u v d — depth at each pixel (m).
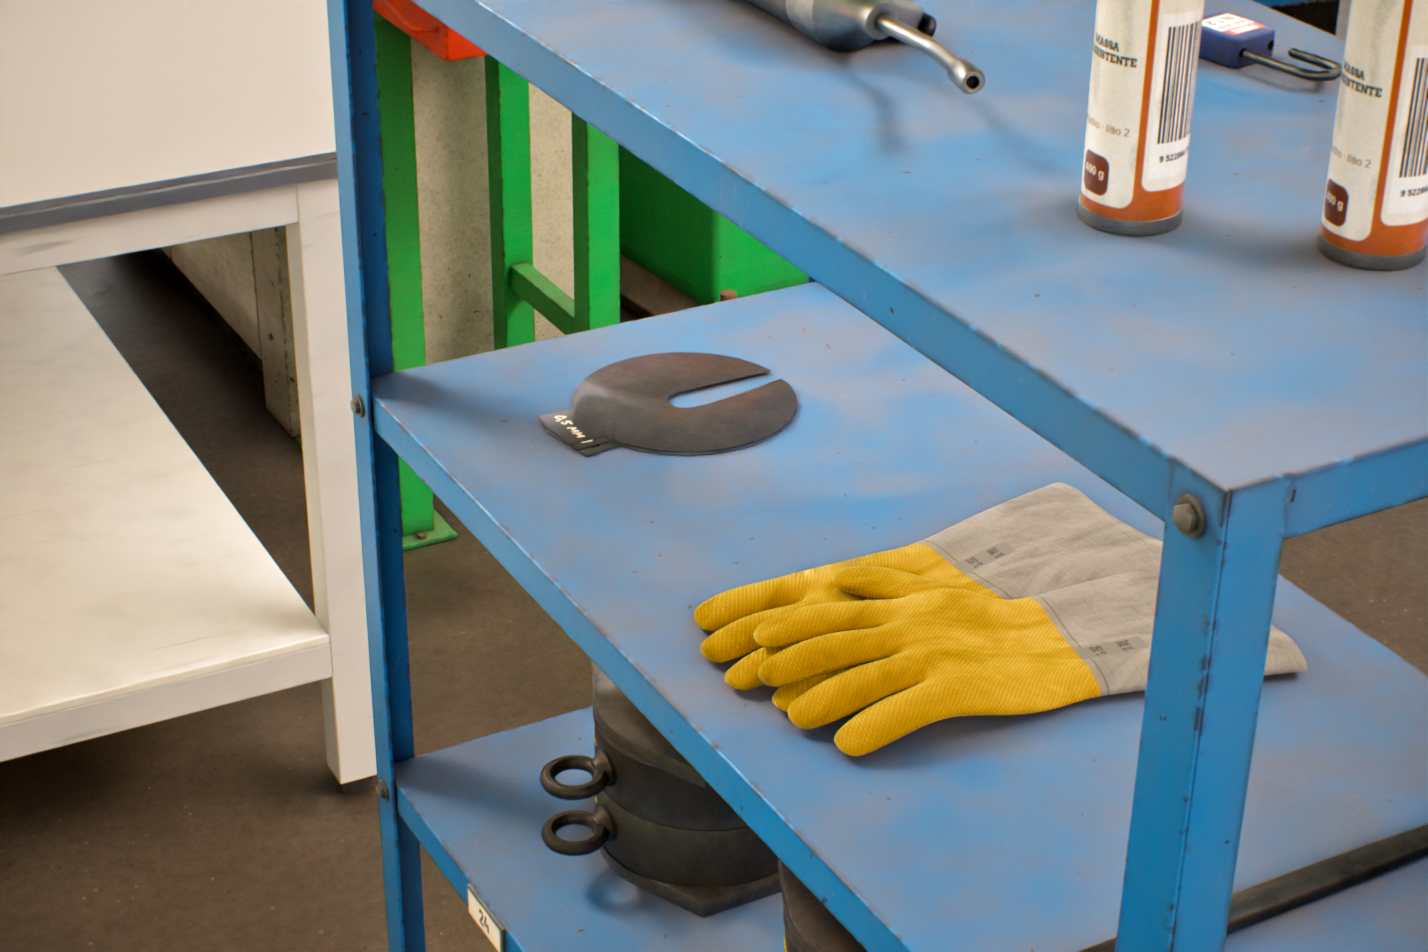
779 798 1.459
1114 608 1.615
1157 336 1.135
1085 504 1.749
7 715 2.737
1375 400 1.080
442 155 3.750
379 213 1.891
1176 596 1.043
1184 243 1.232
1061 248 1.224
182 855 2.902
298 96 2.562
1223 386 1.090
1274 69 1.448
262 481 3.712
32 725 2.758
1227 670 1.046
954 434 1.874
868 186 1.294
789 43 1.497
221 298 4.005
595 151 3.430
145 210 2.545
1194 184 1.303
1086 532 1.709
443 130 3.732
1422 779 1.483
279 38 2.524
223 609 2.939
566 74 1.471
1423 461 1.056
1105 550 1.685
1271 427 1.056
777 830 1.452
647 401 1.908
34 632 2.888
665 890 1.958
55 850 2.906
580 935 1.923
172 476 3.229
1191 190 1.295
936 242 1.229
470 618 3.376
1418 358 1.118
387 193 3.300
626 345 2.004
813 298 2.090
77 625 2.903
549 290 3.706
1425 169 1.184
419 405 1.905
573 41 1.495
